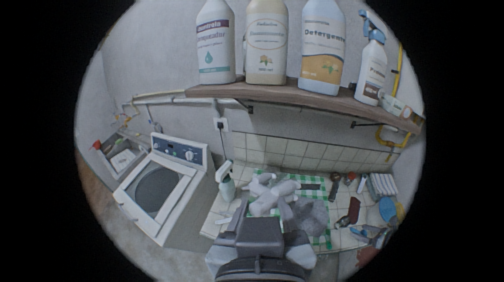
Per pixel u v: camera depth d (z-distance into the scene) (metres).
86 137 0.568
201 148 0.644
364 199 0.429
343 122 0.468
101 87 0.703
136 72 0.580
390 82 0.273
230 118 0.616
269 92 0.206
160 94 0.640
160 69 0.536
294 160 0.653
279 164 0.698
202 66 0.238
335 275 0.402
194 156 0.666
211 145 0.769
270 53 0.202
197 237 0.548
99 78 0.625
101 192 0.902
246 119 0.597
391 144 0.322
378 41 0.106
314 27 0.141
